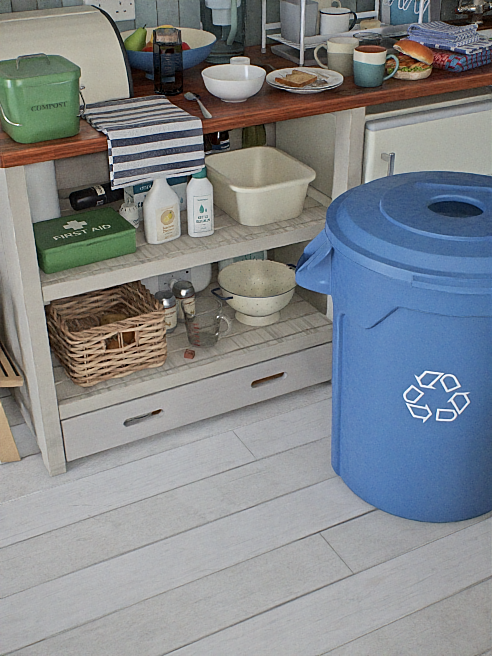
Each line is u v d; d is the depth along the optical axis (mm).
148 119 2044
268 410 2603
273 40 2712
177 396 2431
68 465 2392
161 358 2403
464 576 2041
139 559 2093
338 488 2305
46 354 2169
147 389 2369
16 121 1898
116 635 1902
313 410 2602
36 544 2138
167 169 2056
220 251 2275
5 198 1973
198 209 2271
